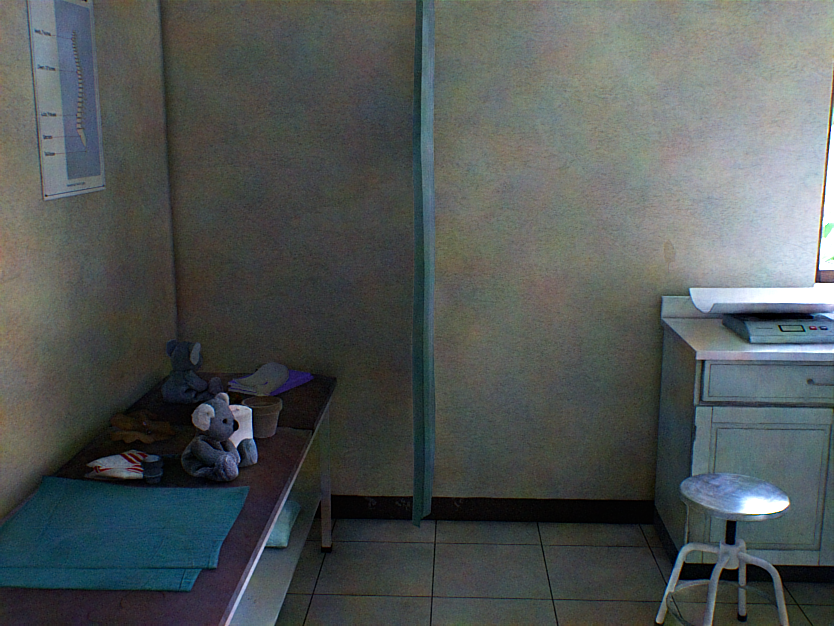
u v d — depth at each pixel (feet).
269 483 7.506
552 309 11.288
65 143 8.165
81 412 8.592
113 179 9.343
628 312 11.256
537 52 10.680
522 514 11.849
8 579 5.835
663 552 11.023
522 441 11.649
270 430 8.471
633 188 10.950
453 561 10.796
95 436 8.931
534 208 11.047
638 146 10.848
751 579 10.312
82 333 8.599
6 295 7.139
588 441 11.612
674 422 10.629
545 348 11.391
